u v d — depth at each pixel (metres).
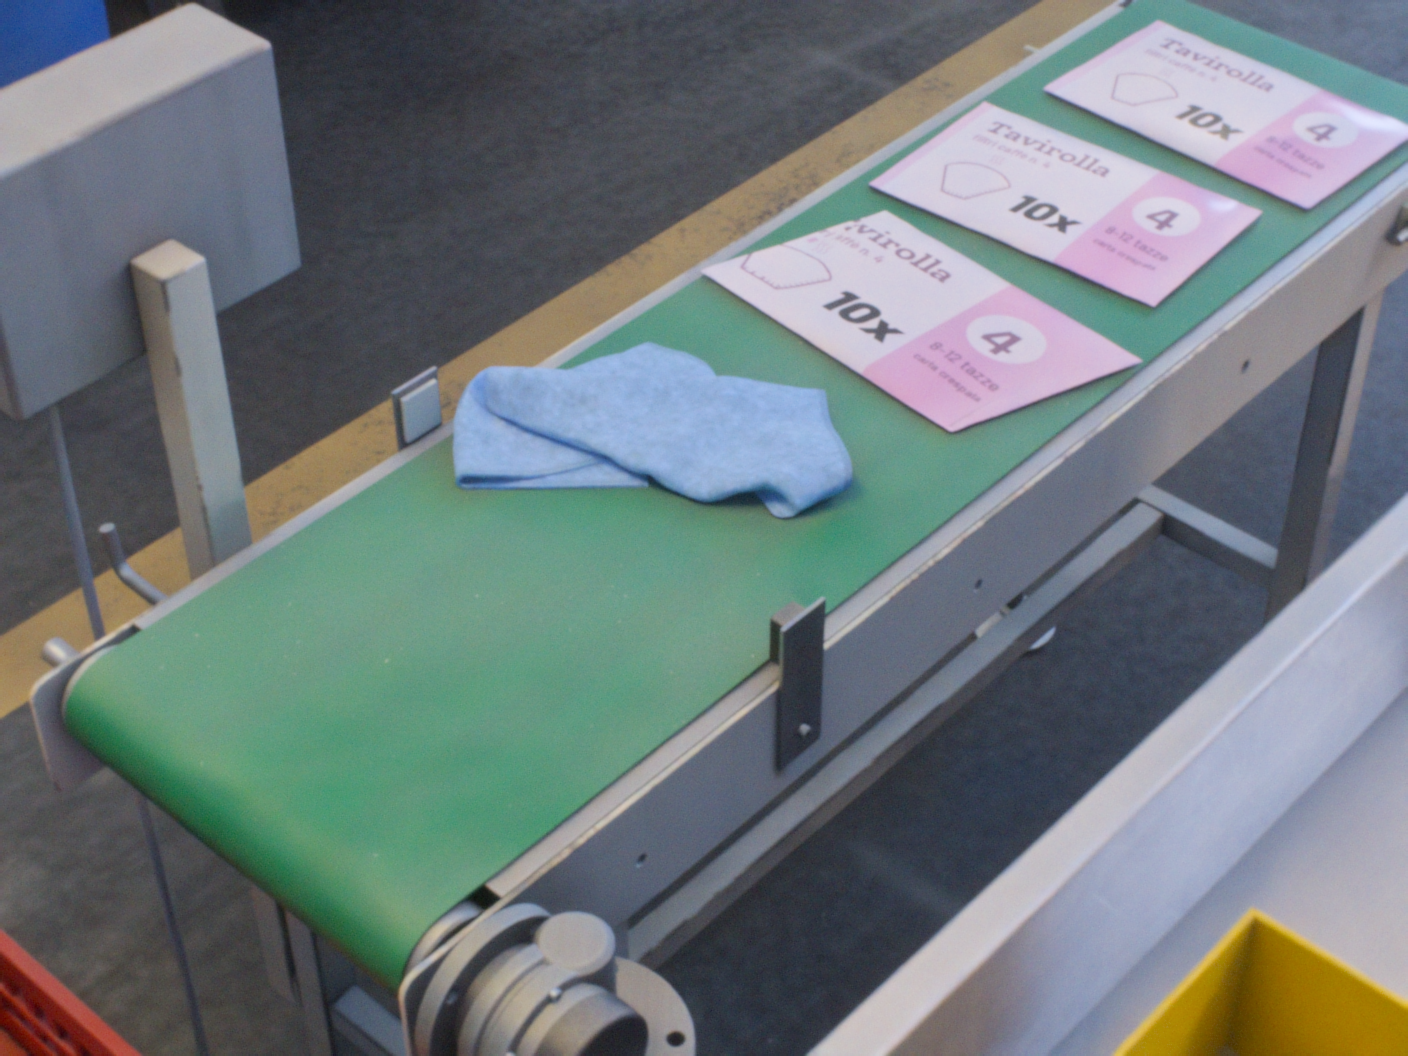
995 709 2.182
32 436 2.492
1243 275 1.623
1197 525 2.019
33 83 1.268
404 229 2.780
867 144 2.913
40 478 2.440
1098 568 1.979
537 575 1.396
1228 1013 0.824
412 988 1.183
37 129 1.232
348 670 1.337
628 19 3.152
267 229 1.361
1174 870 0.856
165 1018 1.922
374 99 3.001
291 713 1.311
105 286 1.288
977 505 1.446
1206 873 0.886
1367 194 1.703
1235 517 2.383
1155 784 0.806
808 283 1.607
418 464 1.474
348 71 3.054
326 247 2.753
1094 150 1.727
